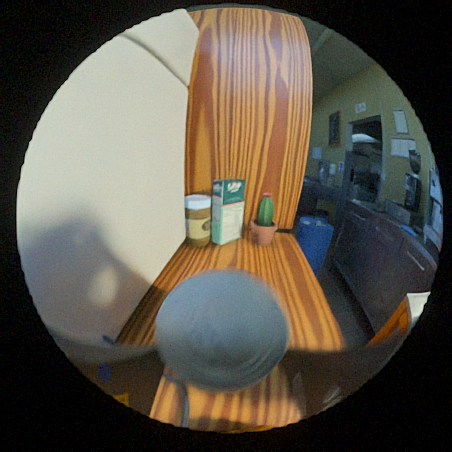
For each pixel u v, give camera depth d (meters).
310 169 3.910
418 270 0.401
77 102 0.061
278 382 0.121
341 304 1.186
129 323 0.188
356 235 1.263
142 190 0.200
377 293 0.791
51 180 0.062
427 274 0.277
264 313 0.082
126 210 0.170
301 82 0.328
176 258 0.379
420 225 0.665
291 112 0.383
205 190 0.534
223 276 0.095
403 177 0.956
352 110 1.733
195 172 0.506
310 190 3.362
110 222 0.143
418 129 0.415
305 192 3.391
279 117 0.396
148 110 0.173
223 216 0.427
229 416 0.071
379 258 0.871
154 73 0.151
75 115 0.066
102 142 0.112
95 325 0.100
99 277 0.122
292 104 0.370
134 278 0.188
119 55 0.071
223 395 0.106
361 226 1.174
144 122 0.173
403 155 0.878
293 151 0.440
